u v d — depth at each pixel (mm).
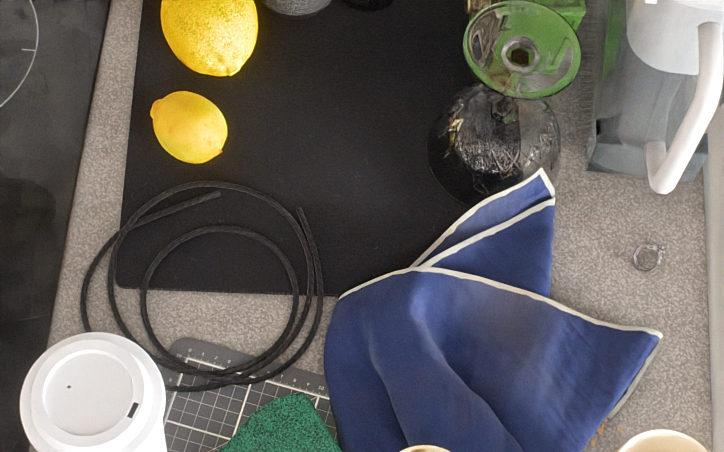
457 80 1180
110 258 1088
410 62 1186
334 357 1060
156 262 1086
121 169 1130
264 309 1083
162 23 1140
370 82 1174
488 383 1049
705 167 1159
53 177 1117
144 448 905
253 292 1086
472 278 1082
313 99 1164
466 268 1098
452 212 1125
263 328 1076
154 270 1088
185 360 1058
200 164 1131
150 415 908
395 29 1200
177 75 1167
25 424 907
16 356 1049
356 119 1158
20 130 1135
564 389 1049
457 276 1081
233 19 1118
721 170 1158
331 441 1009
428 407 1007
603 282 1109
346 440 1026
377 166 1139
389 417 1044
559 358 1060
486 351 1059
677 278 1115
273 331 1075
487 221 1115
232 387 1050
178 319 1075
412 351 1028
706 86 942
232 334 1072
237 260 1095
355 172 1136
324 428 1013
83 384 912
